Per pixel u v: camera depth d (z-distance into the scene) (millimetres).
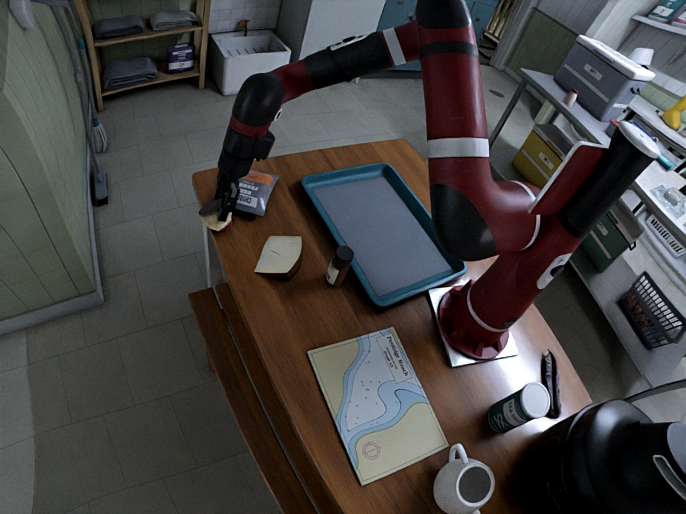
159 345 1434
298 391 741
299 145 2344
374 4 2371
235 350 1054
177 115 2282
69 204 1165
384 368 808
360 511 620
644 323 1777
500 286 756
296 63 798
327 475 653
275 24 2663
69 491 998
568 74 1892
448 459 716
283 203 1021
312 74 787
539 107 3947
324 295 886
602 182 505
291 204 1025
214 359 1022
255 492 1197
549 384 856
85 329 1367
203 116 2325
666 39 2698
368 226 1036
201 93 2480
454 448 674
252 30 2609
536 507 618
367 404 752
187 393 1355
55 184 973
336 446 691
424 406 774
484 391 830
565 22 3330
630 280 2109
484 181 585
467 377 843
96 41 1796
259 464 883
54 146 1008
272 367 758
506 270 745
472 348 869
